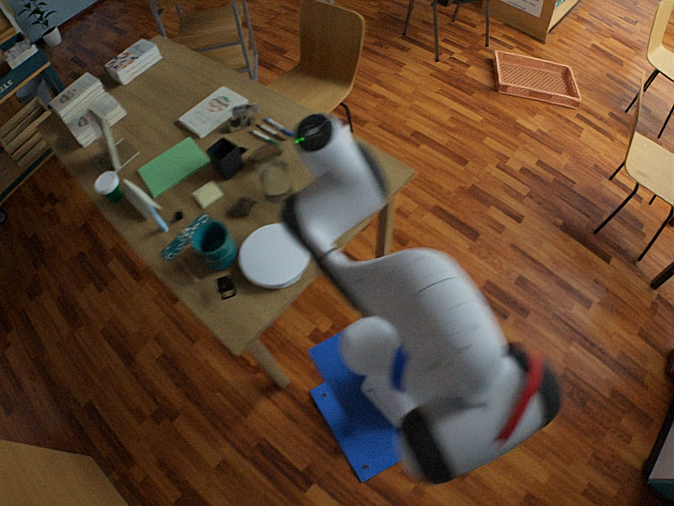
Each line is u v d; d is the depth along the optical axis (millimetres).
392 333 723
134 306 2002
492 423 433
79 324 1966
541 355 1778
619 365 1713
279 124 1492
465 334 424
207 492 1573
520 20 2940
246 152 1435
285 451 1654
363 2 3251
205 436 1692
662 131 2342
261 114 1524
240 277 1205
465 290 463
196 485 1588
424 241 2092
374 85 2674
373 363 732
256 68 2802
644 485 1424
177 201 1351
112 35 3370
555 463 1539
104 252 2168
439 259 494
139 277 2080
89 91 1588
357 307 539
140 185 1399
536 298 1912
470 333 424
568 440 1580
